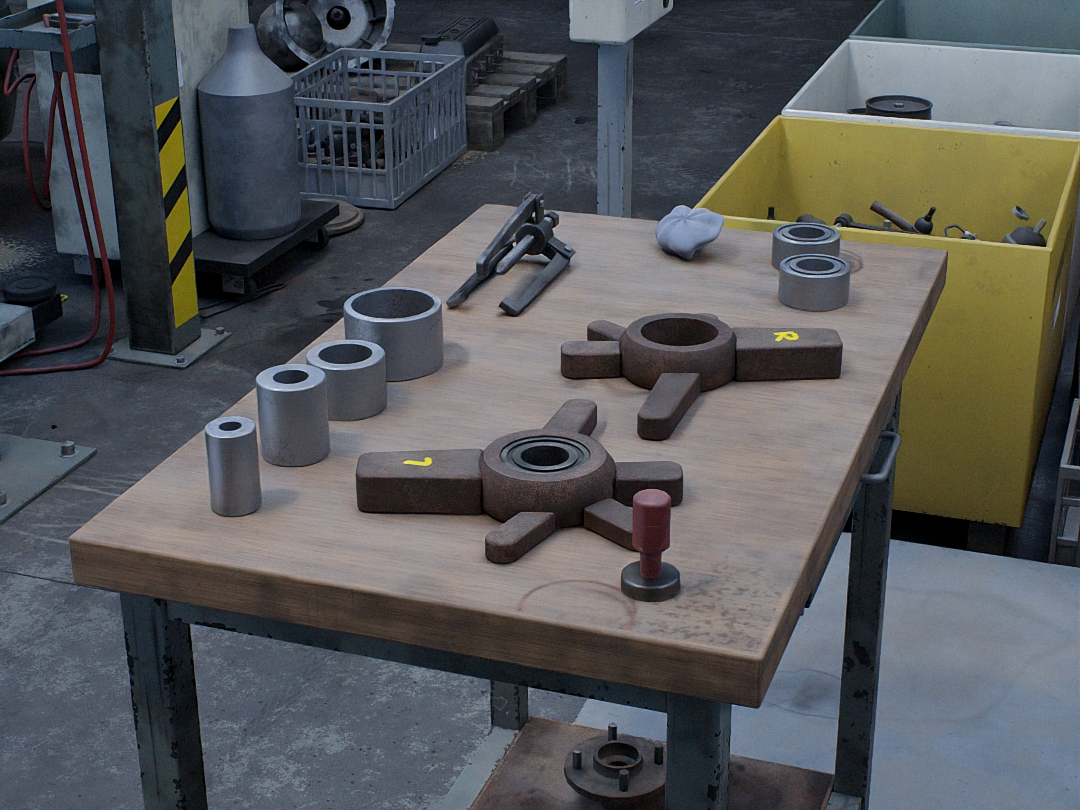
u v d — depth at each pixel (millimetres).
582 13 2413
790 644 2822
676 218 2007
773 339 1687
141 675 1484
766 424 1596
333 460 1536
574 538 1405
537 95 6088
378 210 5042
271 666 2888
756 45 6863
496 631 1310
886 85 4288
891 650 2804
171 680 1479
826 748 2566
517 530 1379
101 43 3812
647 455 1540
